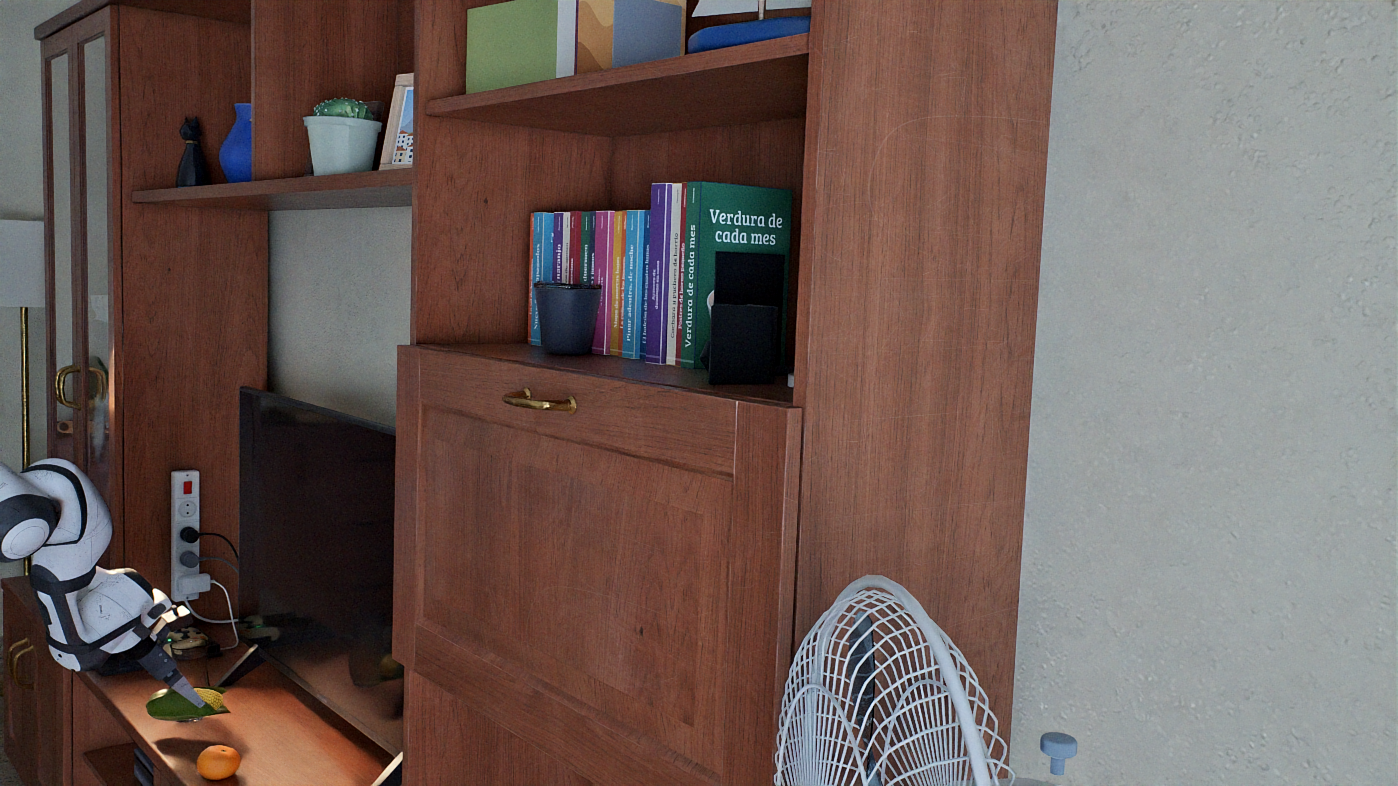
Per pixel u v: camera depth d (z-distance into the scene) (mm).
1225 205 1179
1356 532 1095
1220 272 1184
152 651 2248
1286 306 1137
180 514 2947
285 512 2507
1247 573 1173
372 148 2087
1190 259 1208
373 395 2700
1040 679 1359
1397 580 1071
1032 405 1356
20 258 3918
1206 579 1205
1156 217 1234
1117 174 1267
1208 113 1189
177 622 2280
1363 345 1086
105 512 1961
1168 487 1233
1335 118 1099
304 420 2413
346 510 2267
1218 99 1181
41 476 1862
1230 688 1190
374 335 2686
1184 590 1223
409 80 1982
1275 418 1148
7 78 4311
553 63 1555
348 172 2059
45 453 4499
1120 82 1261
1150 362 1244
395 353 2608
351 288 2774
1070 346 1316
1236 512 1179
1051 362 1335
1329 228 1105
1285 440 1141
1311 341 1120
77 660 2052
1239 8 1163
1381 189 1071
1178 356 1220
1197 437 1207
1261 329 1155
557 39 1549
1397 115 1060
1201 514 1207
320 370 2928
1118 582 1280
